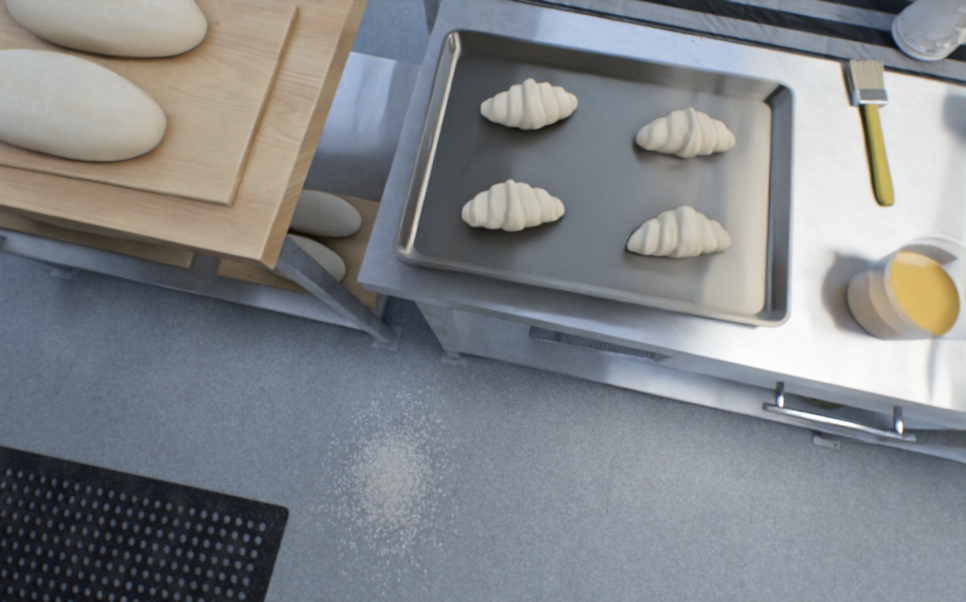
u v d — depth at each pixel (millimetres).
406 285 540
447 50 598
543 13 637
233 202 562
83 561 1266
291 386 1390
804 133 598
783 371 522
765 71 620
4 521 1278
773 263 546
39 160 558
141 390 1380
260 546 1273
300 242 1186
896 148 595
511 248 550
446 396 1391
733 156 585
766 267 549
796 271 552
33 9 541
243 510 1296
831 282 549
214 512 1291
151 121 540
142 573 1260
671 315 536
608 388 1404
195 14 578
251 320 1437
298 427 1362
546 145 584
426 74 610
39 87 498
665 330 532
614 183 573
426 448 1353
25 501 1291
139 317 1434
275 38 606
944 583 1289
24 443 1339
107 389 1379
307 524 1299
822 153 591
